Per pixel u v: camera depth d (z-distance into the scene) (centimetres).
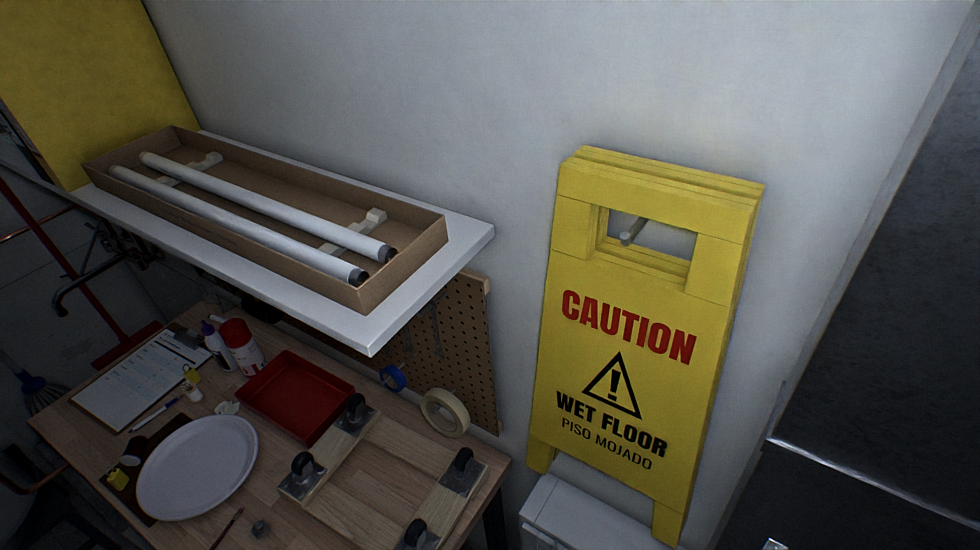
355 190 78.8
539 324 84.2
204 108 103.3
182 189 89.5
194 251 76.4
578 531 103.0
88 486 133.6
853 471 54.4
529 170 66.6
